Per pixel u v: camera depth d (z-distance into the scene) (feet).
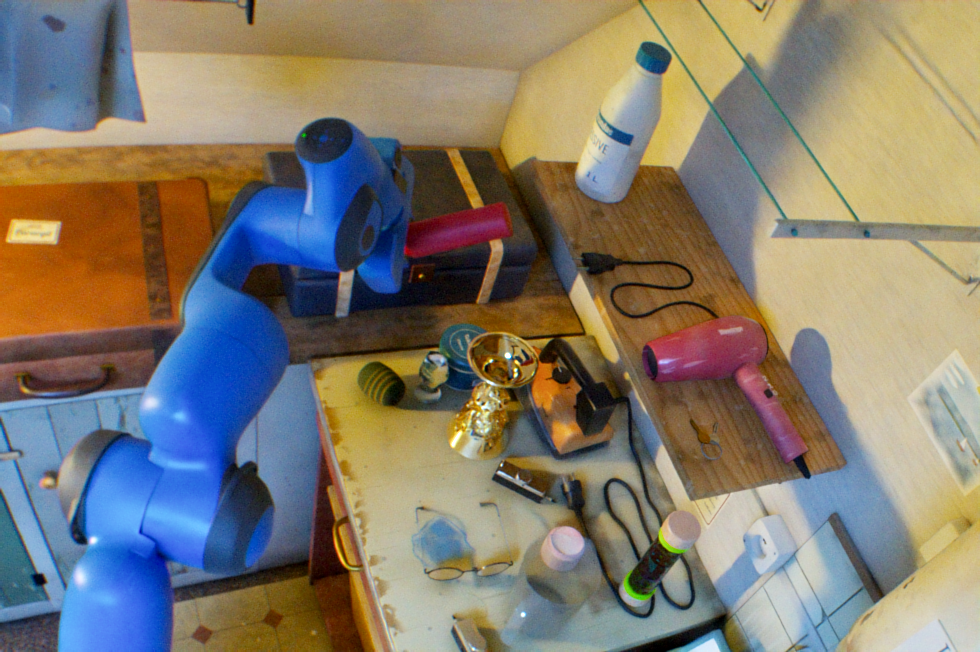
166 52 4.631
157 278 4.027
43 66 2.425
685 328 3.714
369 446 4.554
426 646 4.095
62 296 3.737
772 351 4.175
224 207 5.063
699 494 3.485
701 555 5.112
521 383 4.366
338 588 6.740
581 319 5.866
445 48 5.290
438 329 5.286
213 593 6.366
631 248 4.150
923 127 3.296
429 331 5.246
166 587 2.527
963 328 3.316
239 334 2.661
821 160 3.780
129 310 3.868
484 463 4.820
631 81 3.781
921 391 3.538
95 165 4.788
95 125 2.715
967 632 2.406
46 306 3.671
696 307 4.113
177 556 2.590
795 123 3.872
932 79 3.217
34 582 5.321
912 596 2.605
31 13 2.266
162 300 3.976
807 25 3.698
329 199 3.152
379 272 3.756
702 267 4.306
